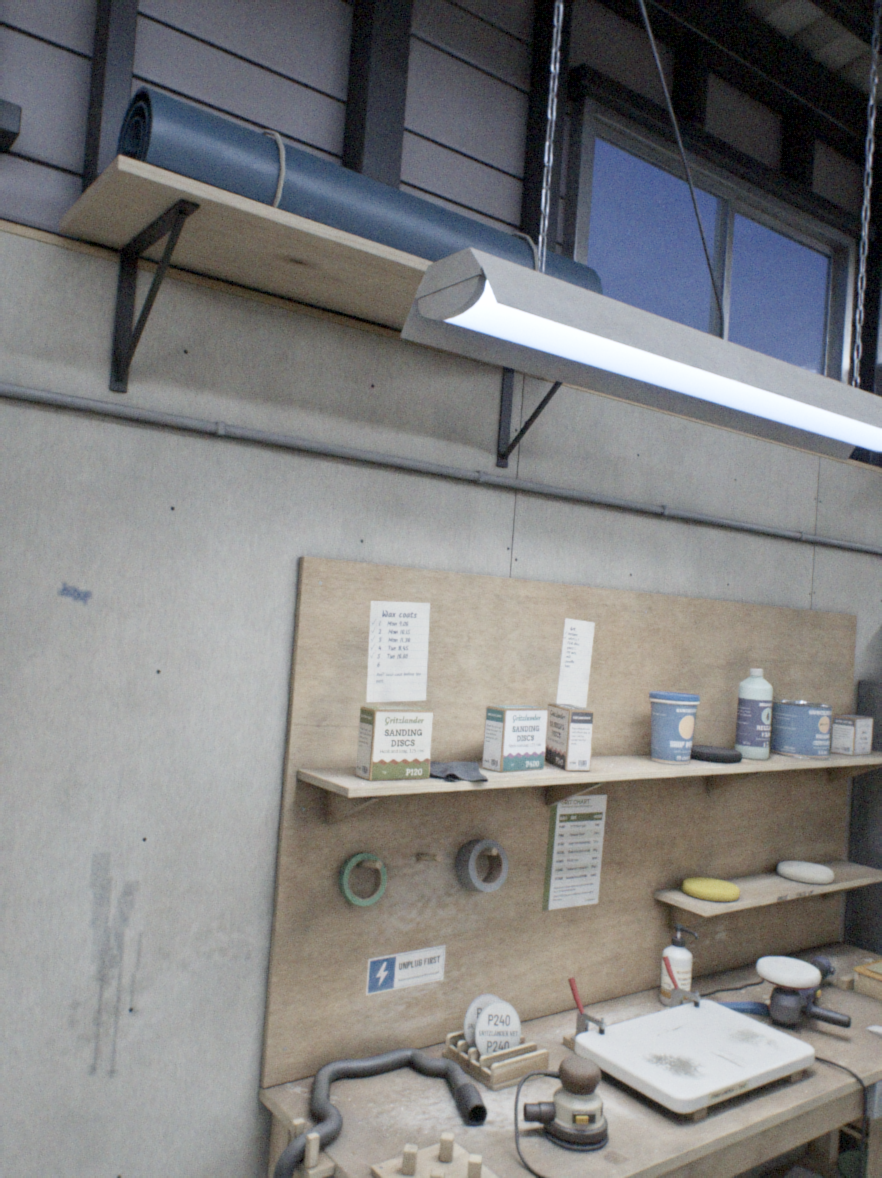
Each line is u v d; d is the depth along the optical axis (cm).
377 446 200.1
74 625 164.3
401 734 183.3
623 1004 239.7
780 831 283.9
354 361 196.4
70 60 171.8
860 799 307.6
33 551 160.1
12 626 158.4
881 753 290.3
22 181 167.4
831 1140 293.3
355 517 197.2
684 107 263.0
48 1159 163.3
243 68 191.4
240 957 183.7
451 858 211.1
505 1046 201.9
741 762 246.0
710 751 241.9
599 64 250.4
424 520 207.6
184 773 176.4
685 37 261.1
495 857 213.7
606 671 239.0
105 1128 169.0
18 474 158.5
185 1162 177.9
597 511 239.1
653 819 250.4
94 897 167.1
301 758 188.5
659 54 264.1
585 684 234.6
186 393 175.4
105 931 168.4
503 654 218.9
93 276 165.1
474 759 214.4
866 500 312.4
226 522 180.4
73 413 163.6
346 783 176.3
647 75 261.4
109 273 166.7
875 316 318.2
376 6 199.4
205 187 143.6
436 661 207.7
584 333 147.1
